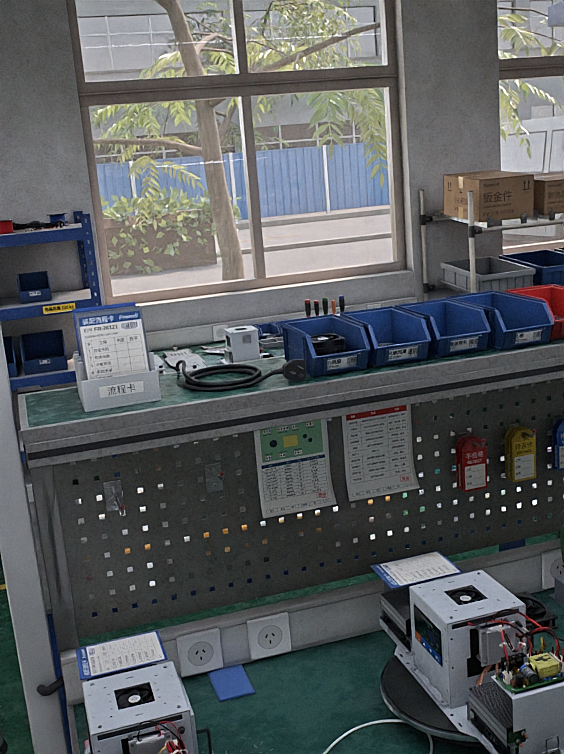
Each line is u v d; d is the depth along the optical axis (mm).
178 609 1724
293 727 1546
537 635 1767
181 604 1724
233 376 1547
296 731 1535
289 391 1439
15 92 4394
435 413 1805
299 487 1746
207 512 1701
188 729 1315
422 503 1839
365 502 1799
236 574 1746
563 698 1325
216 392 1449
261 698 1637
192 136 29865
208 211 16008
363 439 1767
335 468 1763
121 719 1298
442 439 1823
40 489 1594
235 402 1415
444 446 1827
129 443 1377
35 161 4486
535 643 1740
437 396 1522
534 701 1310
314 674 1699
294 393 1442
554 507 1942
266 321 4985
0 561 4251
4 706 3076
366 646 1779
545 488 1924
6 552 1568
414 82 4997
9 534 1563
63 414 1393
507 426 1861
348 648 1778
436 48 4994
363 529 1810
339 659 1742
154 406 1395
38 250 4578
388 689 1547
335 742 1492
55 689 1633
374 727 1528
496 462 1873
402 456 1802
